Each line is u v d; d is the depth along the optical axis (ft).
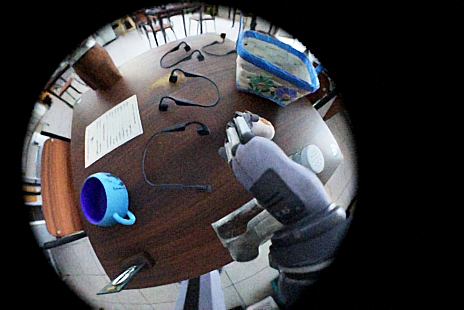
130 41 5.951
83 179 0.784
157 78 0.877
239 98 0.745
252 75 0.500
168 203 0.672
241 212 0.578
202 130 0.645
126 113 0.826
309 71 0.379
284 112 0.688
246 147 0.269
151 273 0.597
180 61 0.806
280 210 0.210
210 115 0.740
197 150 0.707
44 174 0.655
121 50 5.649
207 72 0.828
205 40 0.979
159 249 0.627
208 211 0.640
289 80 0.379
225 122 0.720
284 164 0.199
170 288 2.609
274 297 2.059
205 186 0.579
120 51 5.622
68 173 0.968
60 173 0.858
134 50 5.214
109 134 0.811
